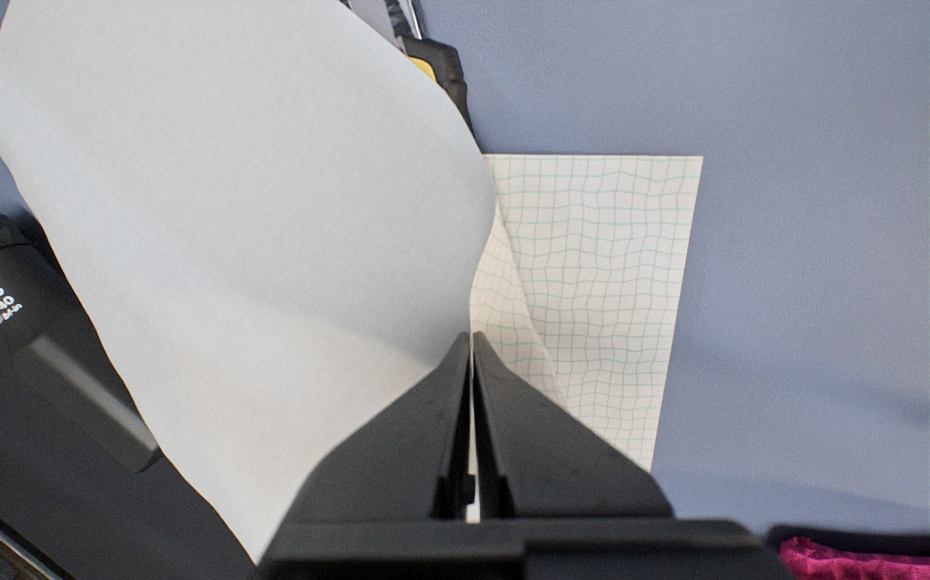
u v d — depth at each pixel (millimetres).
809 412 177
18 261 199
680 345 177
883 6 127
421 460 69
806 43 133
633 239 153
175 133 164
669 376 183
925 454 174
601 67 146
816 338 165
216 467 178
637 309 160
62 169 171
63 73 169
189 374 171
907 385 165
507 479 65
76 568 346
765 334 168
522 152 161
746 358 173
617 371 168
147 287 169
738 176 150
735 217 155
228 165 163
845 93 136
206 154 163
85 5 164
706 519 56
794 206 150
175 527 299
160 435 180
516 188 149
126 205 167
